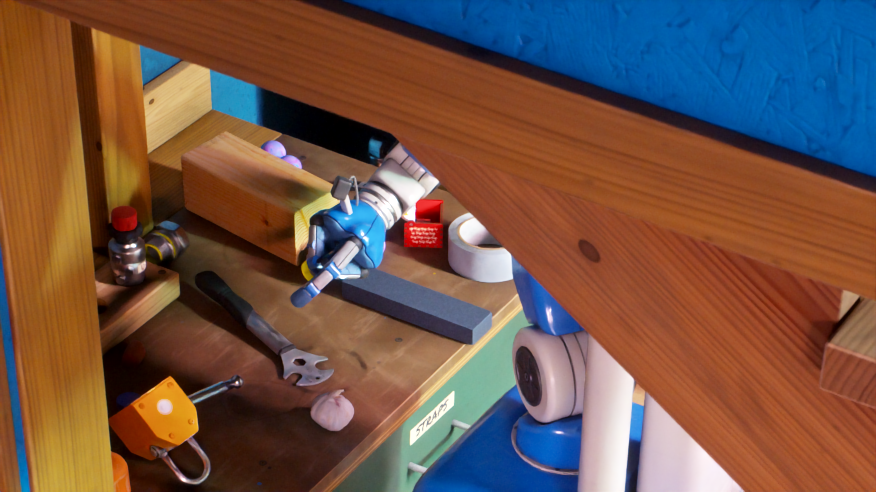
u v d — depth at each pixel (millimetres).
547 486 2708
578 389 2661
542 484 2710
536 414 2698
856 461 1579
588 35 1318
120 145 3073
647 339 1603
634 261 1571
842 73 1258
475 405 3233
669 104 1319
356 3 1380
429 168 1607
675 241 1546
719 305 1559
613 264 1580
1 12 1561
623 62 1317
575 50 1328
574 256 1592
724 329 1568
